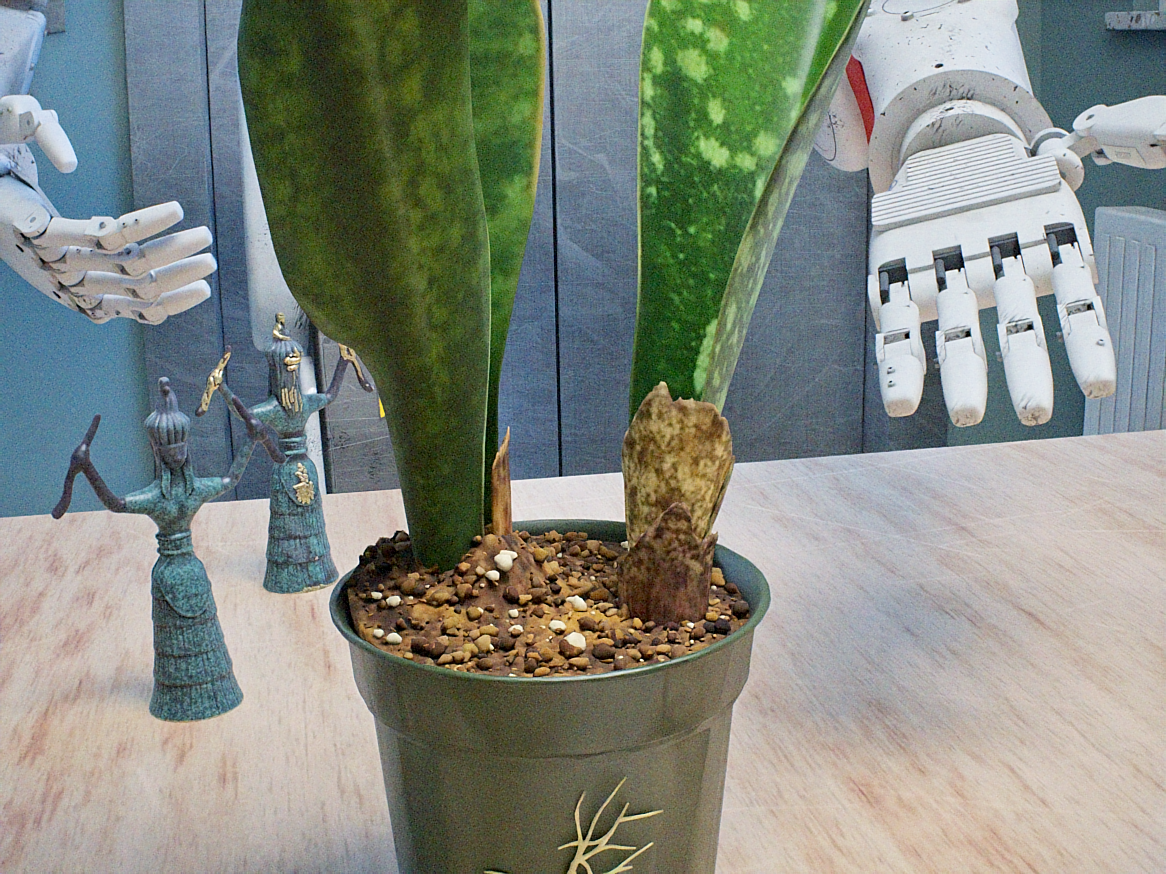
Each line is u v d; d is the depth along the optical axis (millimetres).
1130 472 743
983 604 567
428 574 329
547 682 284
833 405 2019
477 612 316
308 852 395
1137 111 462
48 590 606
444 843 315
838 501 709
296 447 595
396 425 317
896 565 616
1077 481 730
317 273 295
